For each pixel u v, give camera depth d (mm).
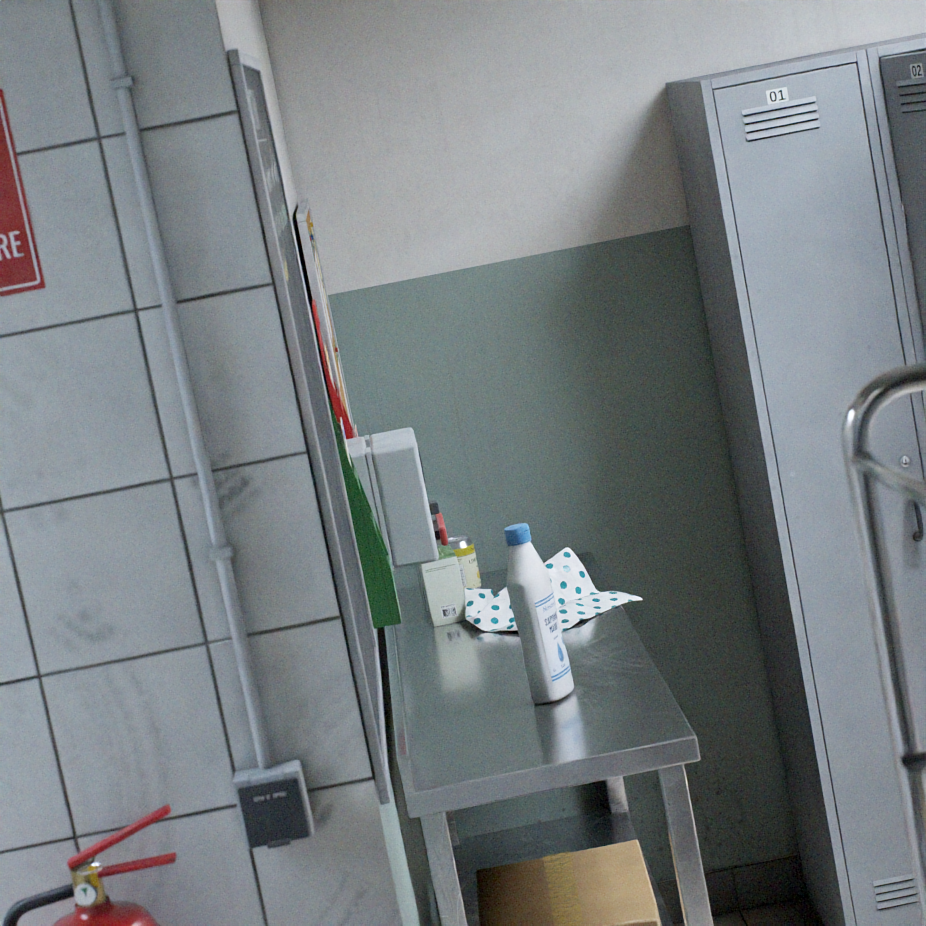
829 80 4495
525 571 3908
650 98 4975
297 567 2801
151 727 2819
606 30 4949
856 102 4504
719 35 4963
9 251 2726
